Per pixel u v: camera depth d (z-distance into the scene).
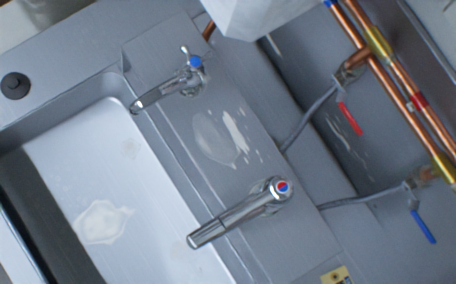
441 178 1.102
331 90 1.206
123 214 1.614
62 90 1.496
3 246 1.450
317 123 1.454
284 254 1.283
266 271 1.279
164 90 1.259
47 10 2.292
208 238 1.205
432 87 0.981
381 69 1.025
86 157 1.633
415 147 1.125
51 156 1.635
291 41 1.341
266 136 1.314
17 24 2.286
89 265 1.598
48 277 1.475
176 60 1.337
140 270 1.595
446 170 1.001
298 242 1.286
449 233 1.181
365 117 1.232
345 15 1.038
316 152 1.471
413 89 0.969
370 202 1.429
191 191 1.498
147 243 1.604
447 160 1.004
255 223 1.291
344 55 1.173
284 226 1.290
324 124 1.423
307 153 1.471
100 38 1.511
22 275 1.441
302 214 1.293
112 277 1.593
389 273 1.433
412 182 1.082
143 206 1.616
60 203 1.619
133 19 1.517
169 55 1.339
